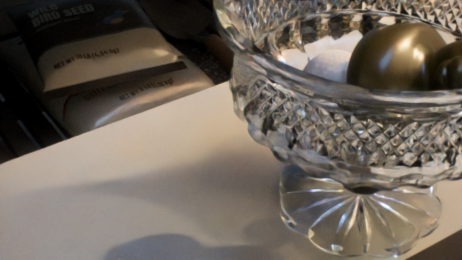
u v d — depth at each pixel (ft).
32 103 3.905
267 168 2.132
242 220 1.990
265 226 1.976
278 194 2.060
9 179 2.084
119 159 2.150
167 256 1.898
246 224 1.980
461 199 2.053
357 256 1.905
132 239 1.936
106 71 3.505
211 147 2.192
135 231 1.956
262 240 1.941
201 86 3.709
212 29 4.422
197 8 4.573
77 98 3.570
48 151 2.169
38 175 2.098
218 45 4.097
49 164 2.130
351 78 1.671
